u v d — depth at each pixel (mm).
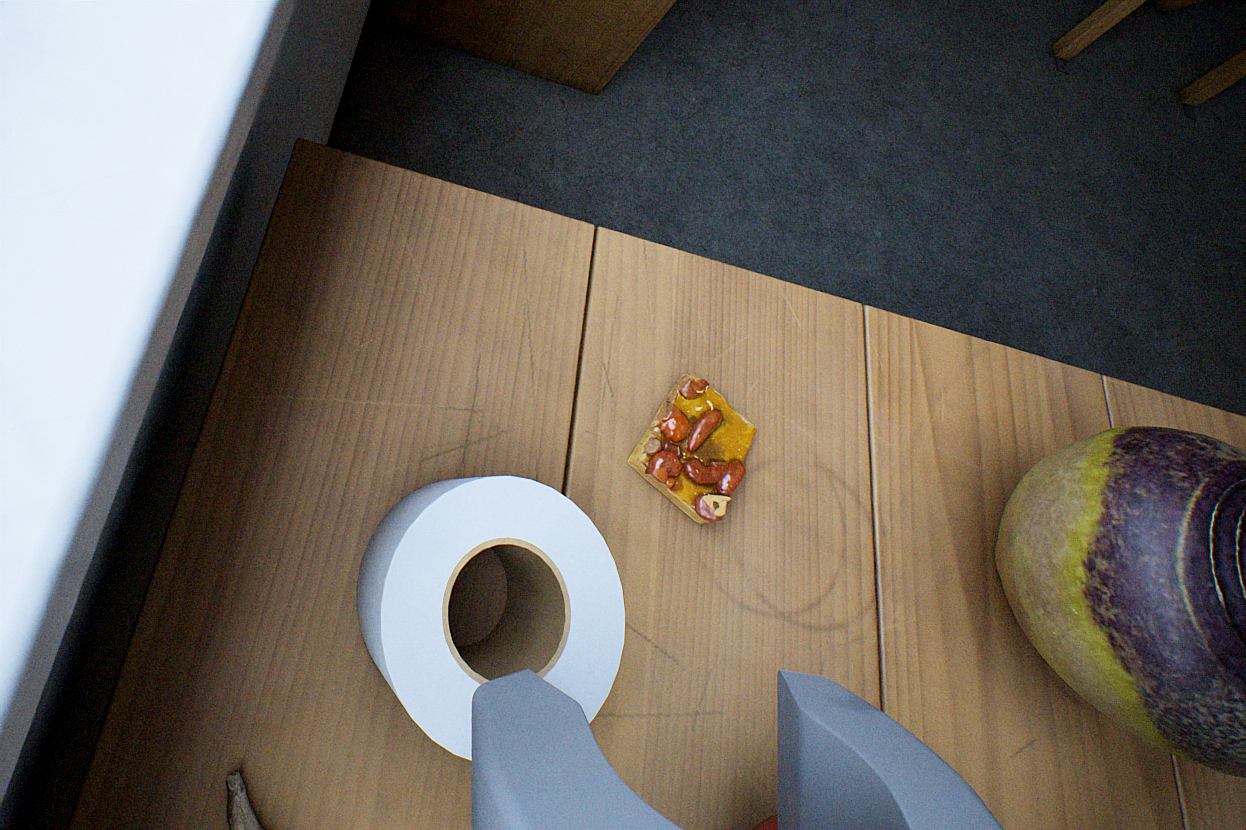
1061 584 271
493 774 142
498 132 1320
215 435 283
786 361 357
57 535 90
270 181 474
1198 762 252
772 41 1576
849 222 1440
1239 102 1911
